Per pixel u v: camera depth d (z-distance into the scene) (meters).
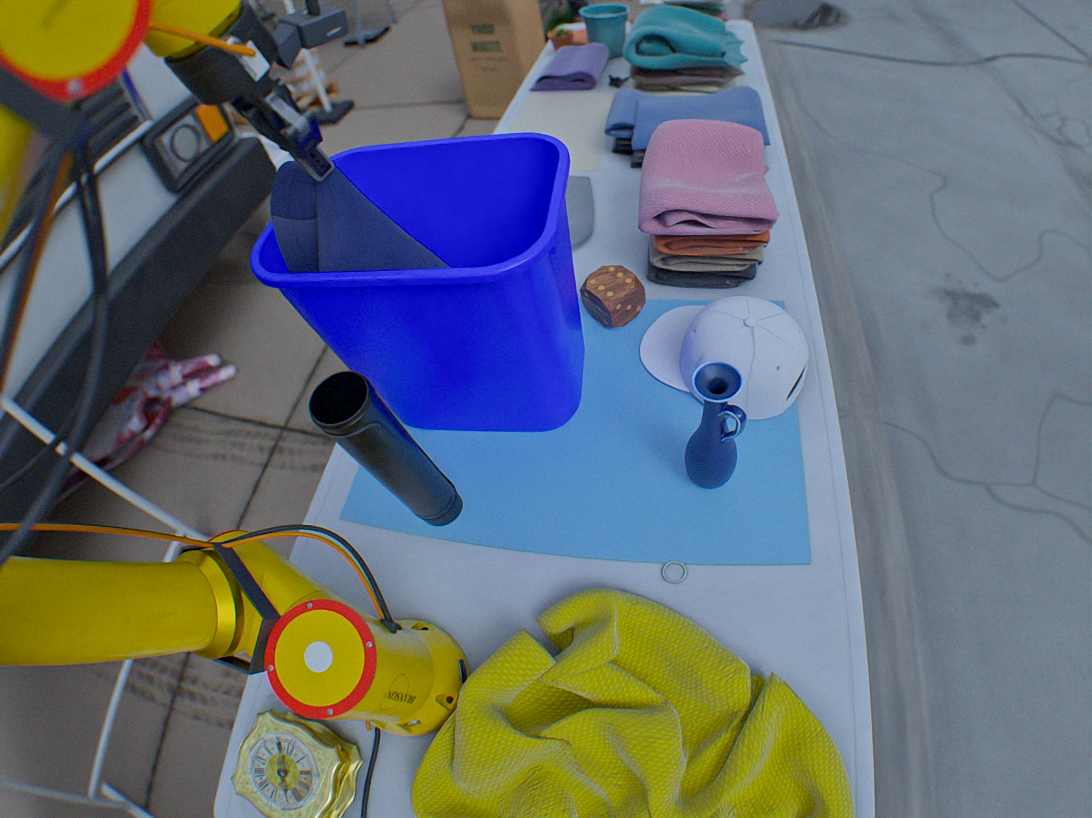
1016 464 1.313
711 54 1.419
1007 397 1.489
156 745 0.696
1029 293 1.807
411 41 4.290
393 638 0.407
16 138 0.129
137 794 0.556
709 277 0.961
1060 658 0.877
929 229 2.121
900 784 0.738
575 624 0.533
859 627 0.518
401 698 0.377
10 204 0.135
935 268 1.949
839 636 0.513
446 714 0.438
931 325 1.742
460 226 0.757
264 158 1.797
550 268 0.557
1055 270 1.883
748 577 0.582
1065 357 1.569
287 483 1.381
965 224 2.131
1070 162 2.455
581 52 1.701
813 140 2.685
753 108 1.266
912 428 1.454
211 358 1.583
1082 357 1.558
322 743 0.373
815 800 0.351
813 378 0.804
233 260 2.206
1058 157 2.494
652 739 0.394
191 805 0.594
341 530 0.633
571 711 0.460
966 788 0.694
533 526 0.645
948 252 2.010
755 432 0.739
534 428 0.734
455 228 0.759
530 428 0.734
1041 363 1.566
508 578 0.592
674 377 0.813
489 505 0.669
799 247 1.033
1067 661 0.866
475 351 0.589
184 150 1.452
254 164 1.745
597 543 0.626
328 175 0.451
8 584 0.178
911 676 0.933
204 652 0.325
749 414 0.745
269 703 0.433
